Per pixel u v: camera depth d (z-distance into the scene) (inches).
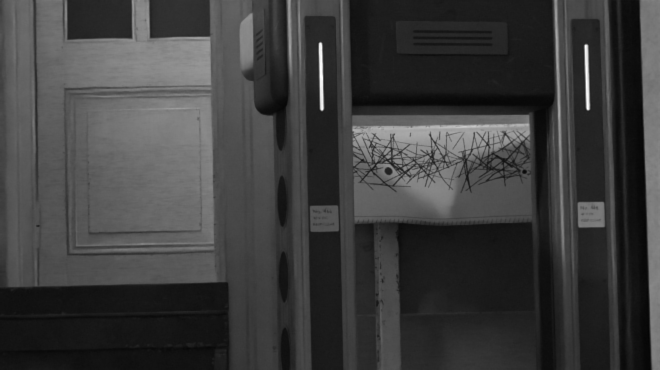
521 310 131.33
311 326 87.69
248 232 133.23
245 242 133.33
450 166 110.18
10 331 131.28
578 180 91.05
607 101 91.76
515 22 91.34
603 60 91.81
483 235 131.59
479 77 90.76
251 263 133.15
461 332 134.06
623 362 48.74
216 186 136.12
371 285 131.24
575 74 91.35
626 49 49.03
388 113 93.98
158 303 131.51
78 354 131.96
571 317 90.63
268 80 89.43
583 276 90.80
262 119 133.39
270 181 133.29
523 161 110.20
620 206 48.90
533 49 91.45
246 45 99.20
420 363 133.88
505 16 91.24
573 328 90.68
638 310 48.64
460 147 110.22
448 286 131.34
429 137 110.32
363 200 109.33
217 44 134.23
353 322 88.22
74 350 131.39
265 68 90.05
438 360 133.91
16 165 209.07
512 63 91.17
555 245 91.70
